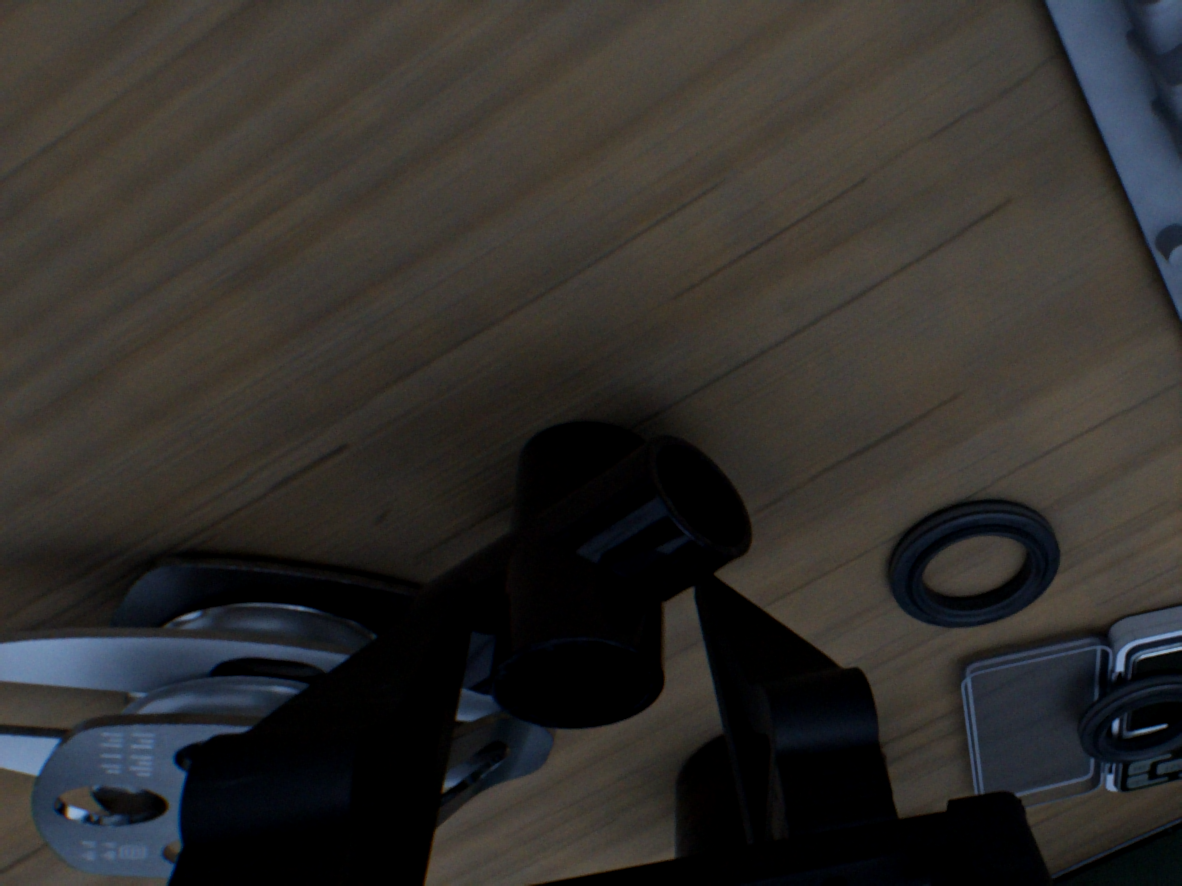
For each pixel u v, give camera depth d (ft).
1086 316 0.835
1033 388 0.880
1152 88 0.676
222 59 0.573
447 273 0.685
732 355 0.781
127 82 0.572
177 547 0.802
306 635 0.847
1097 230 0.776
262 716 0.789
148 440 0.730
